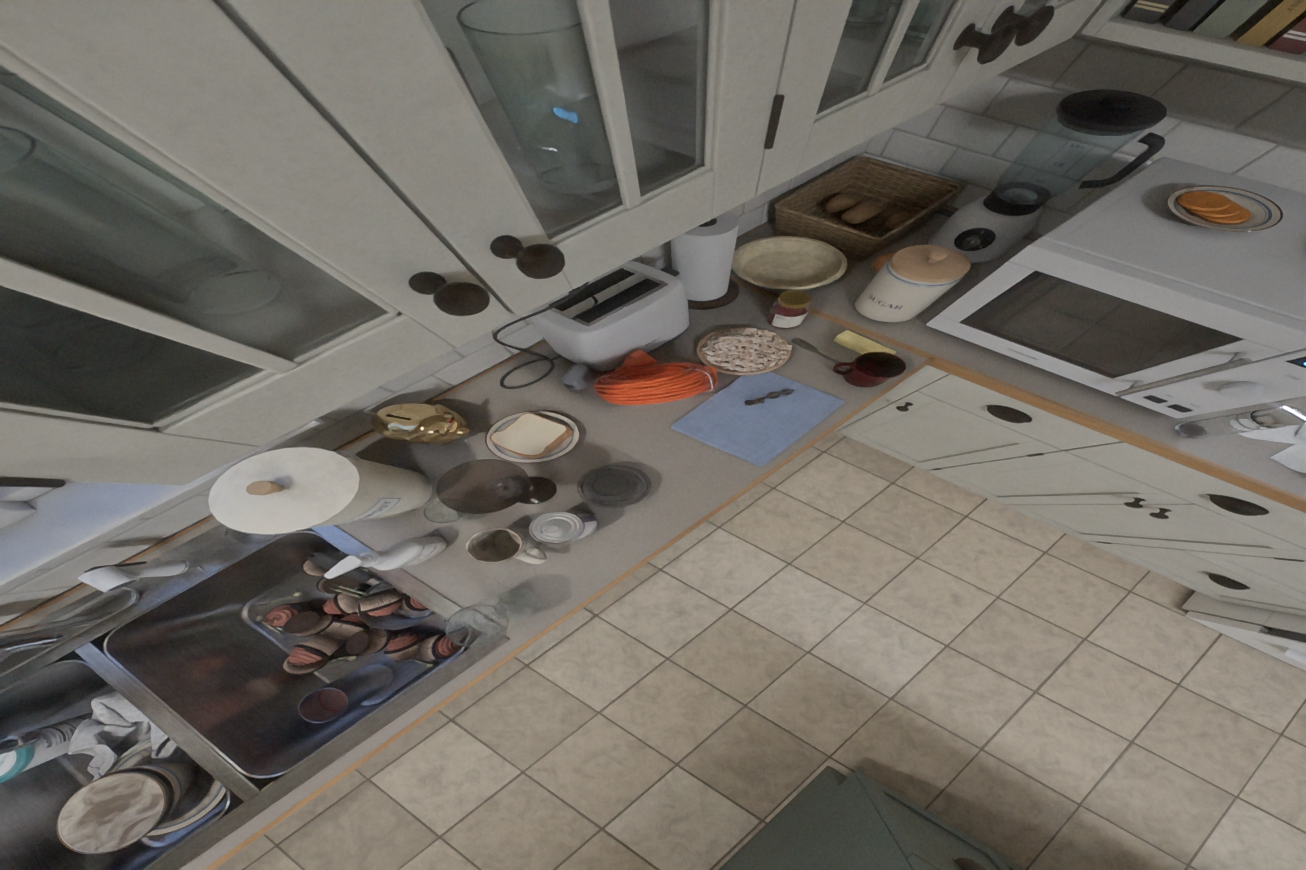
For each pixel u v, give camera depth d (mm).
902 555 1540
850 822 1065
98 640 880
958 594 1484
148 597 683
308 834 1228
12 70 117
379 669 784
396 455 787
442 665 641
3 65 116
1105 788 1258
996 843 1208
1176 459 798
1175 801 1244
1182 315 600
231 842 559
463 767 1291
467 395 839
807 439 794
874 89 362
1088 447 926
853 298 934
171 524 703
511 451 750
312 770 588
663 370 791
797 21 254
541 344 889
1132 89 707
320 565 799
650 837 1220
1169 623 1441
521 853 1206
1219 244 608
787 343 863
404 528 730
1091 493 1127
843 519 1598
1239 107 668
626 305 701
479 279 288
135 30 121
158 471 259
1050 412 849
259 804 573
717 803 1250
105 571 603
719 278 839
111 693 735
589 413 821
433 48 164
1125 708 1341
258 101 148
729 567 1528
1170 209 610
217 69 136
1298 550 907
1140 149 774
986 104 822
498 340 782
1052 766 1281
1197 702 1346
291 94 152
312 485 553
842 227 890
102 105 129
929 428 1232
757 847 1173
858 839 1012
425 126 185
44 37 114
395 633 825
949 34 357
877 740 1311
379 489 611
